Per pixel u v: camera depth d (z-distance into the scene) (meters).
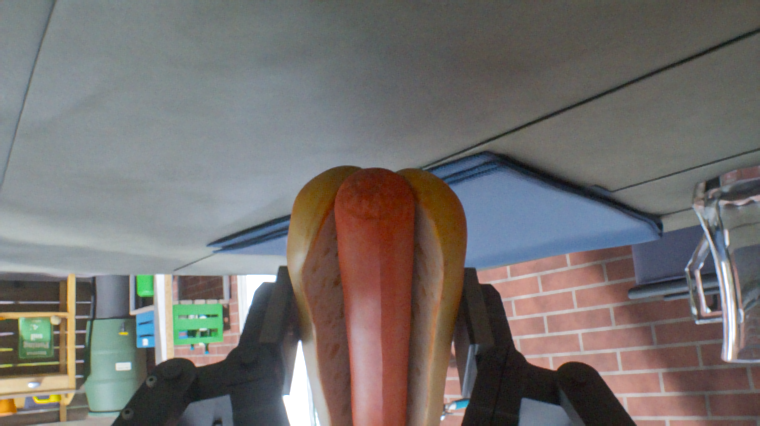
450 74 0.133
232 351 0.131
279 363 0.139
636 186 0.284
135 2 0.090
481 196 0.244
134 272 0.417
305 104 0.142
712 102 0.167
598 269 1.442
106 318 3.890
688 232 0.863
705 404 1.180
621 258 1.393
